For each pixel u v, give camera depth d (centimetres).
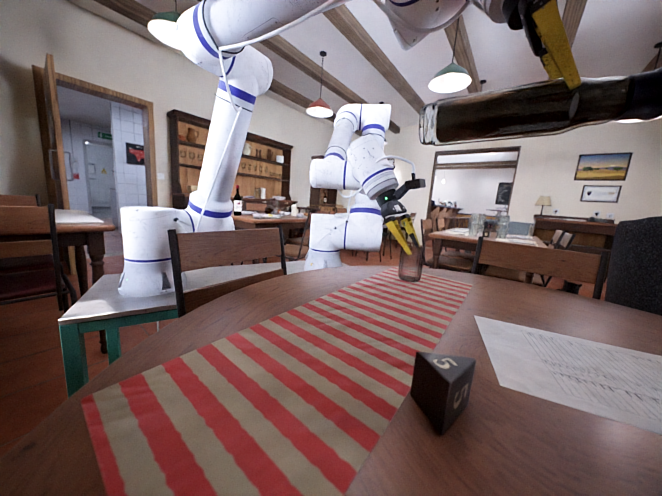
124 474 17.1
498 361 33.5
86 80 283.2
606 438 22.8
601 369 33.4
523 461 20.1
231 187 91.4
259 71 74.9
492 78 354.0
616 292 95.0
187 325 36.8
